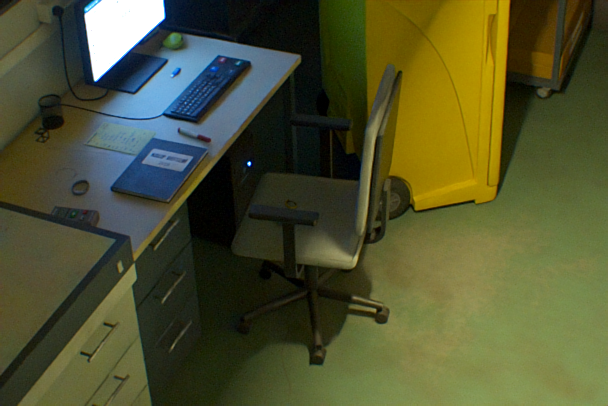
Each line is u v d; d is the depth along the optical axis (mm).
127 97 4073
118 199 3572
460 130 4520
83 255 3112
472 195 4690
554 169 4920
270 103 5426
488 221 4637
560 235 4547
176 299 3801
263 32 6008
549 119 5246
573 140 5100
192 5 5808
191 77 4172
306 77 5613
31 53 3884
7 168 3732
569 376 3908
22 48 3806
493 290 4292
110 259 3097
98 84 4130
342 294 4146
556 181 4848
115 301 3176
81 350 3089
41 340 2839
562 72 5306
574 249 4472
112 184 3639
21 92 3880
